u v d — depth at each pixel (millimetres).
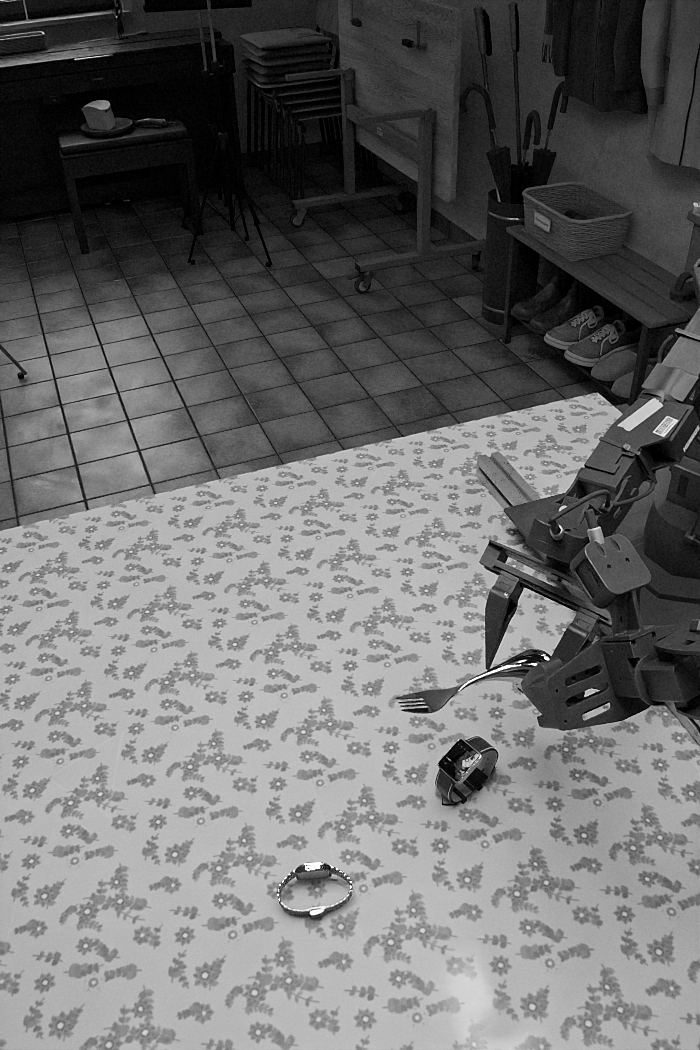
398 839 948
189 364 3322
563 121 3148
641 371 2632
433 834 952
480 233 3944
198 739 1060
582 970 831
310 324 3551
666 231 2793
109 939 869
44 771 1029
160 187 4780
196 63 4280
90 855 942
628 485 839
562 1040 782
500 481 1380
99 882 917
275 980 833
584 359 2911
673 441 837
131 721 1084
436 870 918
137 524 1389
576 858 923
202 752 1045
